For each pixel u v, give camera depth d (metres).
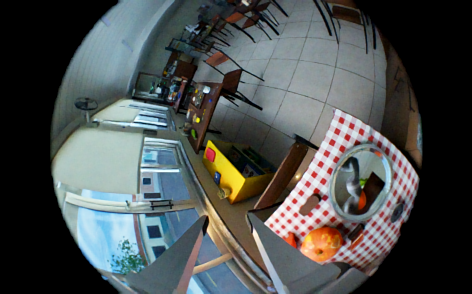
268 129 1.446
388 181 0.125
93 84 0.639
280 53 1.302
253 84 1.689
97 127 0.685
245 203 0.913
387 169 0.139
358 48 0.407
